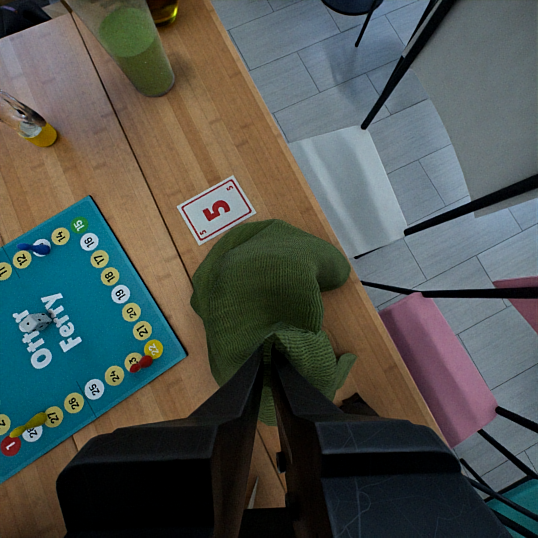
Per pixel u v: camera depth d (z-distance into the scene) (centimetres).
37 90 27.2
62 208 25.4
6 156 26.1
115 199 25.6
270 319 15.4
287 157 26.6
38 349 23.1
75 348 23.2
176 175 26.1
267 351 9.9
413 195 104.5
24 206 25.4
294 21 115.2
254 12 115.5
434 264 100.5
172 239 25.4
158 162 26.3
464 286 99.5
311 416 5.4
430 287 99.2
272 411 11.9
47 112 26.9
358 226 55.1
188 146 26.6
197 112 27.1
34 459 21.9
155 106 27.2
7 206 25.4
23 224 25.1
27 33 28.1
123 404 23.0
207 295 21.5
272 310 15.0
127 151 26.4
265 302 14.7
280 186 26.1
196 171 26.2
